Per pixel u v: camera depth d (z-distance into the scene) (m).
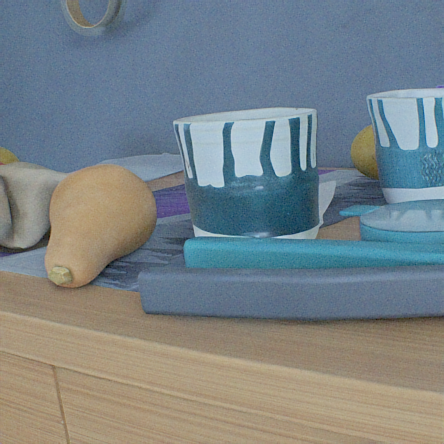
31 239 0.642
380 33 0.894
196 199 0.514
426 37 0.863
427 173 0.580
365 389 0.351
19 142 1.299
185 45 1.059
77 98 1.198
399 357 0.374
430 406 0.334
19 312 0.493
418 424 0.339
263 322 0.441
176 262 0.578
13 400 0.543
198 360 0.406
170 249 0.617
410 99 0.568
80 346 0.459
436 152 0.575
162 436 0.461
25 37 1.239
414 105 0.569
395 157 0.589
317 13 0.935
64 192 0.571
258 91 1.008
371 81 0.915
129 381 0.441
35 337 0.482
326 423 0.368
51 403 0.517
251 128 0.487
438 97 0.564
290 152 0.499
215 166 0.499
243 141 0.490
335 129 0.957
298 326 0.430
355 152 0.793
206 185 0.505
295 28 0.957
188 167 0.515
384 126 0.589
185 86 1.074
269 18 0.975
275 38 0.977
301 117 0.499
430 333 0.400
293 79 0.975
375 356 0.379
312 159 0.516
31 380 0.524
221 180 0.499
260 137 0.489
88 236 0.533
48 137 1.255
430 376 0.349
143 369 0.432
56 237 0.533
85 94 1.187
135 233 0.572
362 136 0.790
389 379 0.351
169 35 1.071
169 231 0.679
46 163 1.270
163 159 1.060
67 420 0.511
